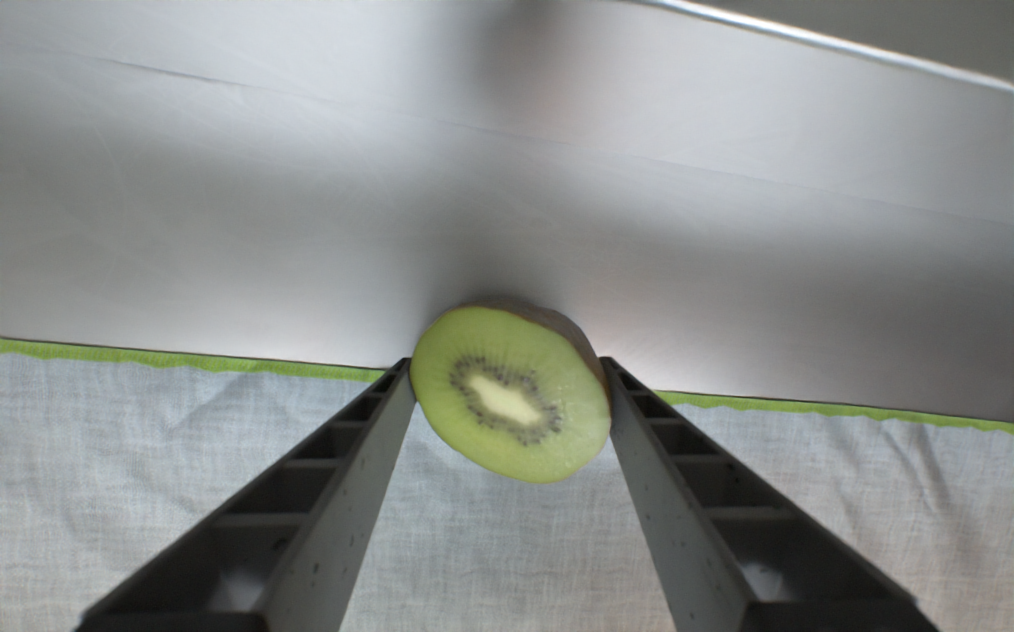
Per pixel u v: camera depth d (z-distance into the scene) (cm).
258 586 7.0
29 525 13.6
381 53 9.3
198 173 12.9
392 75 10.4
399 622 15.9
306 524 6.5
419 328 14.5
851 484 18.1
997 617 20.6
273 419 14.2
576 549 16.6
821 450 17.6
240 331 13.7
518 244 14.6
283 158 13.1
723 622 5.8
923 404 18.1
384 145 13.5
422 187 13.9
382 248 14.0
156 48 10.7
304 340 14.0
